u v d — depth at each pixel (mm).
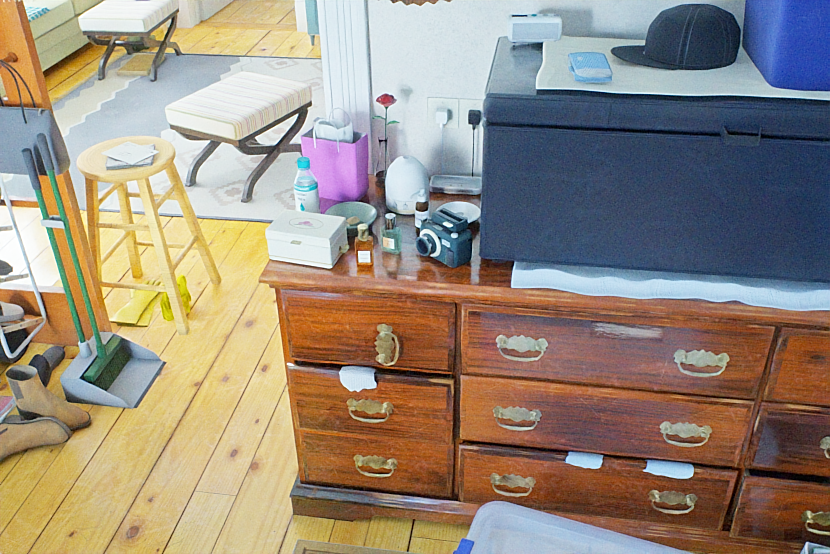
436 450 2098
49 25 5155
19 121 2374
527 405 1970
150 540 2239
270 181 4042
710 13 1689
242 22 6357
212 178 4077
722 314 1734
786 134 1593
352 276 1847
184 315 3002
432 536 2235
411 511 2220
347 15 2062
